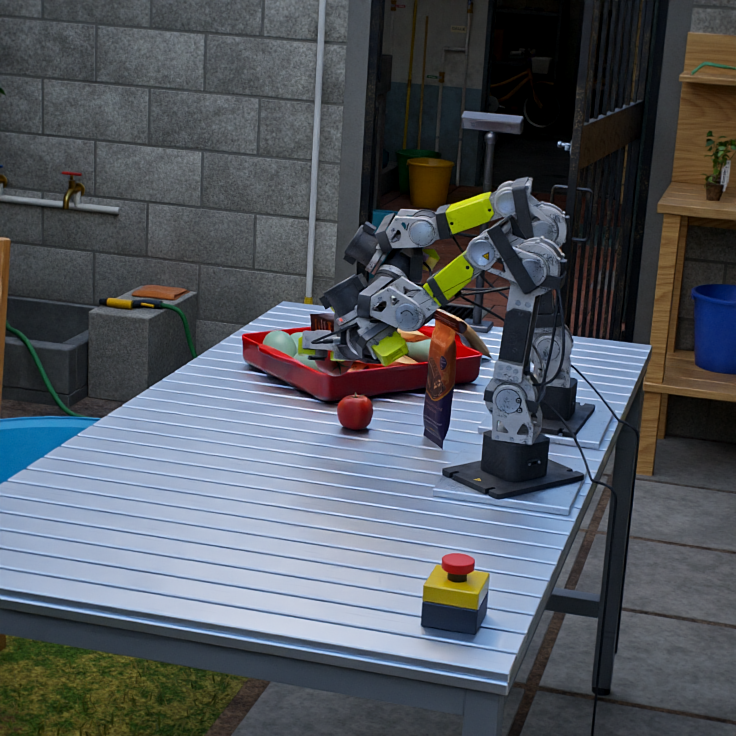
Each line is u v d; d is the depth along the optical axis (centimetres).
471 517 227.6
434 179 930.9
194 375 289.8
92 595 194.3
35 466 237.5
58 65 557.5
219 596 196.2
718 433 530.7
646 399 485.9
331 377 274.1
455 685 182.4
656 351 481.5
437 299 234.5
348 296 239.2
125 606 191.8
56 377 522.8
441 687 184.0
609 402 289.0
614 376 305.4
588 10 420.4
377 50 528.2
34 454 446.3
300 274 554.4
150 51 547.8
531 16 1371.5
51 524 215.7
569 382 266.5
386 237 263.5
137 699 333.9
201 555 208.3
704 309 496.4
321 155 541.5
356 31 528.2
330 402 278.1
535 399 235.2
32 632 196.5
